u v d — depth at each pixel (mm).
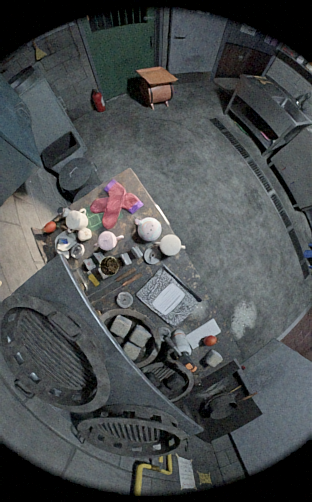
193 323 724
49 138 1089
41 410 202
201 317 725
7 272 405
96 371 211
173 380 587
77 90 1187
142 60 1133
